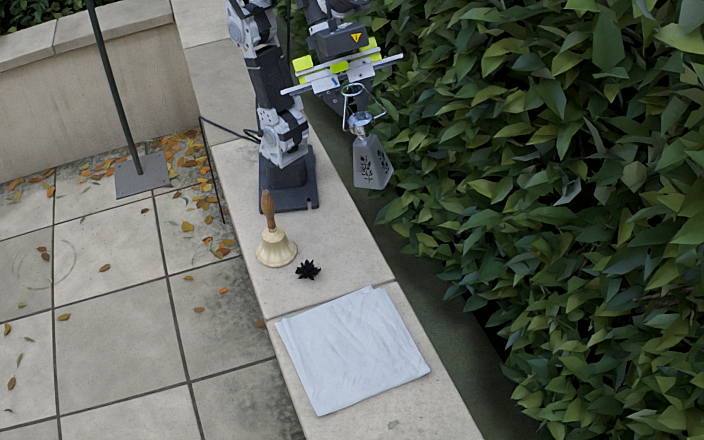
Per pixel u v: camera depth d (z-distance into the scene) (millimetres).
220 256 1875
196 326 1683
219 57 1731
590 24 716
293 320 1027
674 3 640
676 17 513
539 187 925
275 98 1134
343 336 1001
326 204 1250
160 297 1765
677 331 718
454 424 878
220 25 1893
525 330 1075
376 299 1057
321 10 877
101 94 2135
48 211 2062
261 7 1048
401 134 1297
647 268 708
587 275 1046
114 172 2199
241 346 1632
